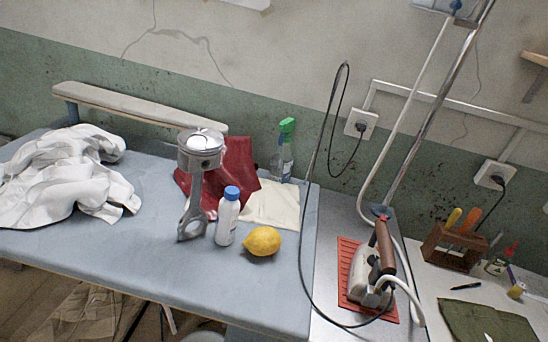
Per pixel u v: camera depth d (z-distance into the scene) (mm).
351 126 1045
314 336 680
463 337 816
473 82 946
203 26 998
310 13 927
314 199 1078
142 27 1032
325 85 1027
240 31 986
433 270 1044
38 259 685
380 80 989
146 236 794
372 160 1134
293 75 1028
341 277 825
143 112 1021
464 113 996
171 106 1162
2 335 1313
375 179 1171
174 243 794
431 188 1150
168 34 1029
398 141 1081
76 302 1208
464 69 932
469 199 1146
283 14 941
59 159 846
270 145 1174
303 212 915
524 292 1047
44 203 751
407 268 894
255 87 1070
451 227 1041
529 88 928
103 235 769
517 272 1125
